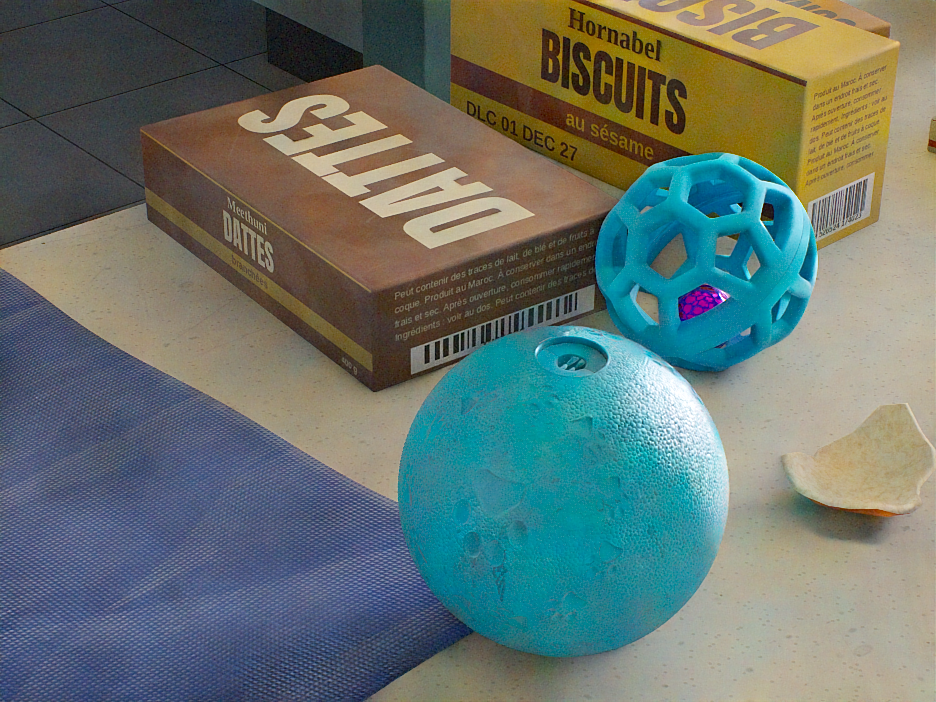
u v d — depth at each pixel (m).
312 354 0.714
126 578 0.600
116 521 0.625
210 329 0.729
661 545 0.525
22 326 0.727
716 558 0.612
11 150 2.647
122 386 0.692
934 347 0.721
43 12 3.072
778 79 0.746
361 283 0.676
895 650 0.575
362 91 0.813
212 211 0.752
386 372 0.690
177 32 3.006
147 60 2.913
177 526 0.622
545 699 0.555
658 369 0.544
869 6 1.011
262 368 0.706
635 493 0.520
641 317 0.686
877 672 0.566
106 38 2.984
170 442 0.662
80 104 2.776
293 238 0.706
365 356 0.688
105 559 0.608
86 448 0.660
